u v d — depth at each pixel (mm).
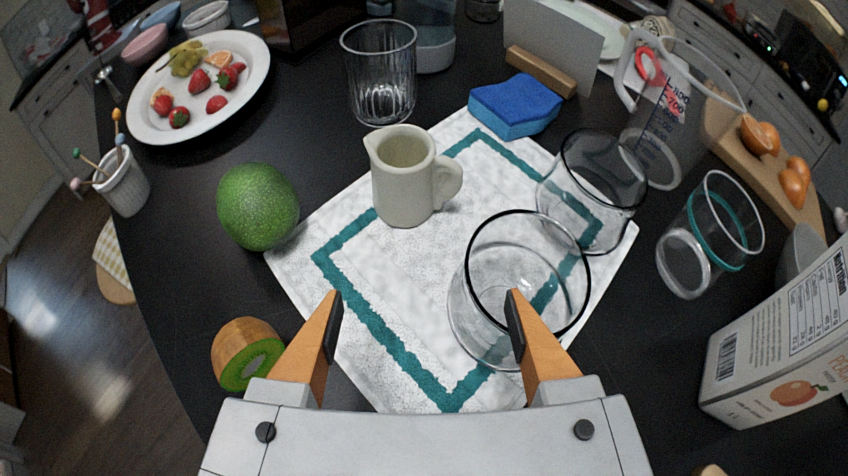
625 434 75
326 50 450
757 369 152
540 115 332
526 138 351
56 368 968
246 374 206
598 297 262
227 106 356
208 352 237
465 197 309
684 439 201
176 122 350
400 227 289
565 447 75
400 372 234
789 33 714
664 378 229
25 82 839
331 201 306
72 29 922
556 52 377
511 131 331
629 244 288
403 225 286
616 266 277
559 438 77
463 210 302
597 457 71
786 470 156
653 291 268
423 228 292
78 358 1022
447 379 232
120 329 1125
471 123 360
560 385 104
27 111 846
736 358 184
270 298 262
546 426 81
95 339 1083
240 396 222
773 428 186
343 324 250
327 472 71
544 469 71
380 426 83
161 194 318
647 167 319
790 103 855
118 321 1142
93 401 940
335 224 293
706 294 265
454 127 356
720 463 183
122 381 1013
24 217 1332
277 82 412
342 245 283
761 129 343
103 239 586
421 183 253
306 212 304
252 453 73
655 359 237
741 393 162
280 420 82
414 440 80
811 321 108
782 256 232
